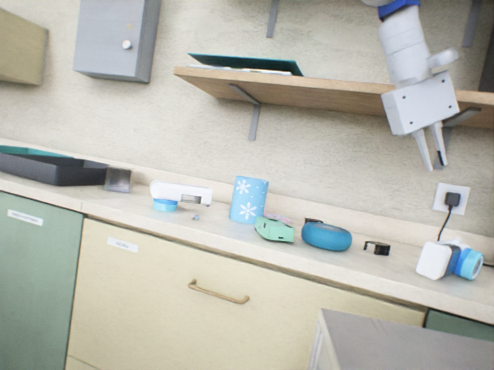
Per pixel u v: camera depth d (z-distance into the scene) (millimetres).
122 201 906
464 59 963
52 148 1489
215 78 908
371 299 626
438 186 989
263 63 904
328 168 1100
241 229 814
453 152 981
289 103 1082
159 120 1304
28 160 991
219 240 712
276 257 673
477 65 953
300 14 1111
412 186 1020
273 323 691
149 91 1313
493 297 608
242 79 881
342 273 631
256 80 869
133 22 1212
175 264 762
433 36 987
